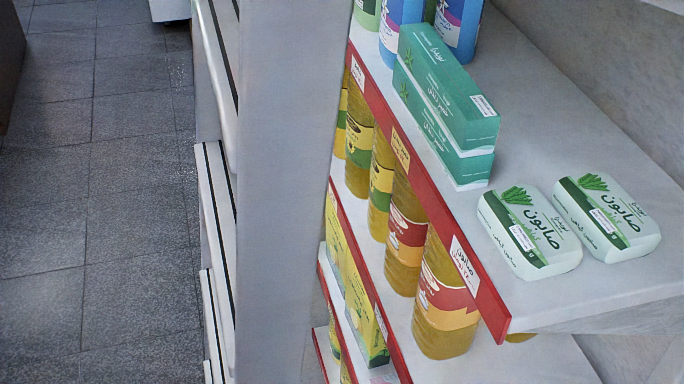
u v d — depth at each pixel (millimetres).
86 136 2970
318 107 381
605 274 518
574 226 542
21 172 2761
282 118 379
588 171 620
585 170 621
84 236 2476
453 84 580
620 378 806
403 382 805
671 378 665
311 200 432
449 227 562
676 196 595
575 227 541
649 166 629
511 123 680
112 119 3080
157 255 2409
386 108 689
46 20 3852
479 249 536
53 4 4021
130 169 2795
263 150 392
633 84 695
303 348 552
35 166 2794
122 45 3640
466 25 731
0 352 2068
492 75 755
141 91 3278
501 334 492
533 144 652
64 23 3828
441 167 616
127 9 3993
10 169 2775
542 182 606
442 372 795
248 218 427
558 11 810
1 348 2079
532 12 869
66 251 2414
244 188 410
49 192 2666
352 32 830
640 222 518
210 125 821
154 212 2589
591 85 768
